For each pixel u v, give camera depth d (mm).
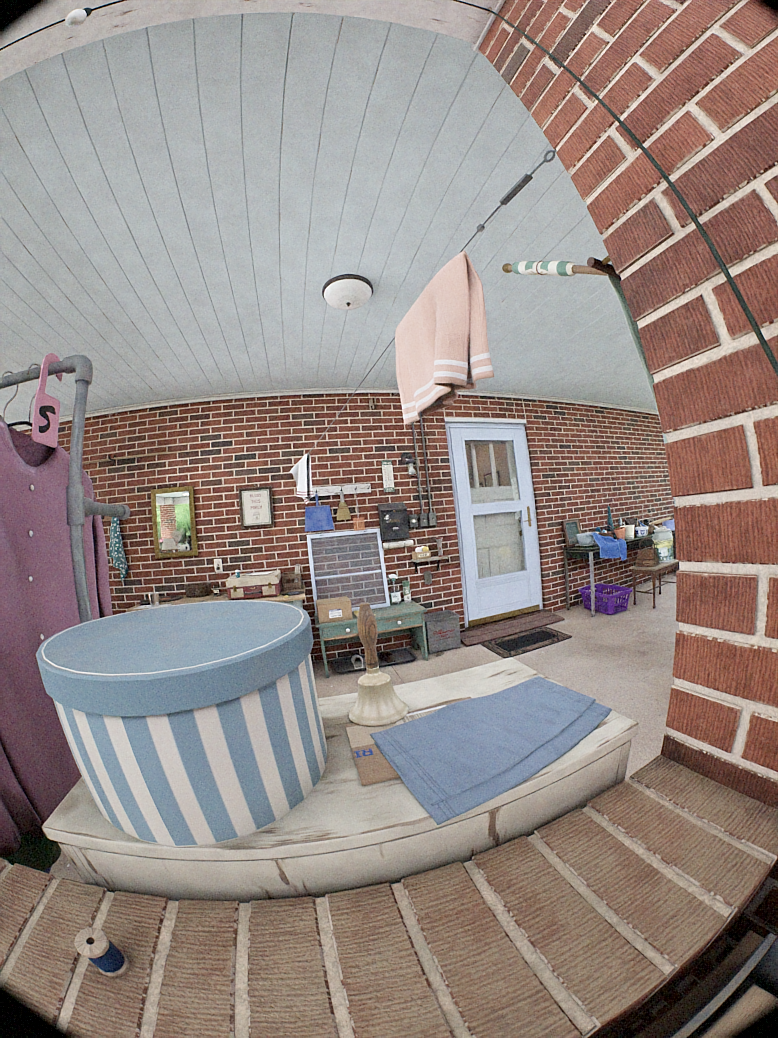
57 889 97
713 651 256
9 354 1286
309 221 1191
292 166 877
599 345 2534
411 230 1322
